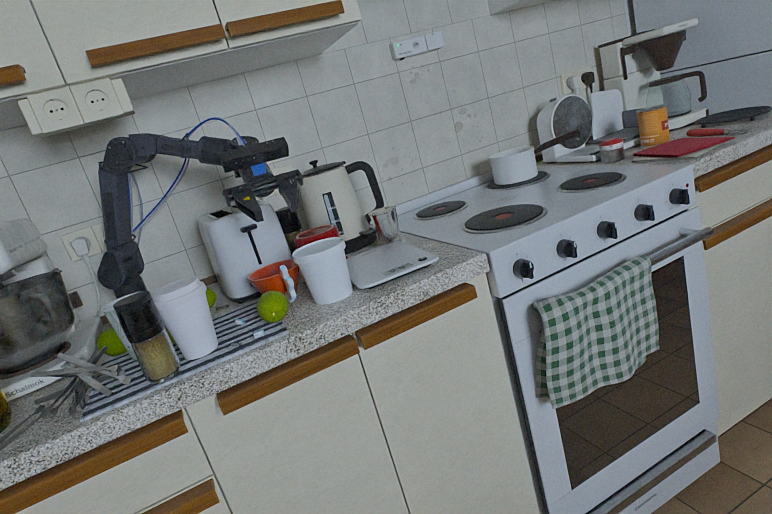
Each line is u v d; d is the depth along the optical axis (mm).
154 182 1208
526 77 1597
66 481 670
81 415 722
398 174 1466
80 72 845
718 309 1249
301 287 1029
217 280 1179
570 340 910
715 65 1530
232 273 1011
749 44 1427
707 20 1505
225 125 1254
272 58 1170
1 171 1083
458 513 1002
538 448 1021
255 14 943
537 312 965
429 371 922
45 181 1118
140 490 744
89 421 694
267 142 872
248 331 853
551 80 1639
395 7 1387
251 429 800
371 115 1406
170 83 1104
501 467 1031
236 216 1004
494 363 982
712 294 1230
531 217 1020
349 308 834
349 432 873
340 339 832
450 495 987
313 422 843
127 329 712
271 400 807
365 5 1352
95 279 1159
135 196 1196
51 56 826
